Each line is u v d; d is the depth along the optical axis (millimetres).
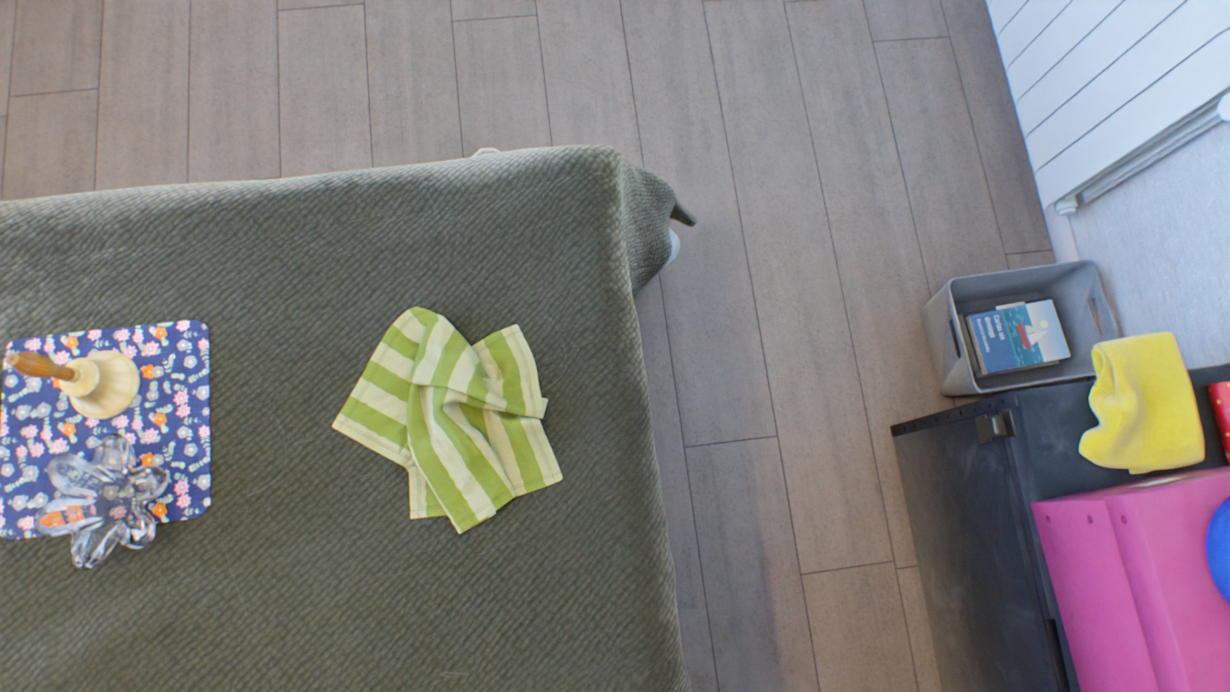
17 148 1584
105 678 830
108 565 858
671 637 902
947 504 1362
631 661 871
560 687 860
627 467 922
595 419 931
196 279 939
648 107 1699
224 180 1597
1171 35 1174
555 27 1730
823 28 1775
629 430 939
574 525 899
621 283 991
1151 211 1404
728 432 1545
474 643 865
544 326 953
